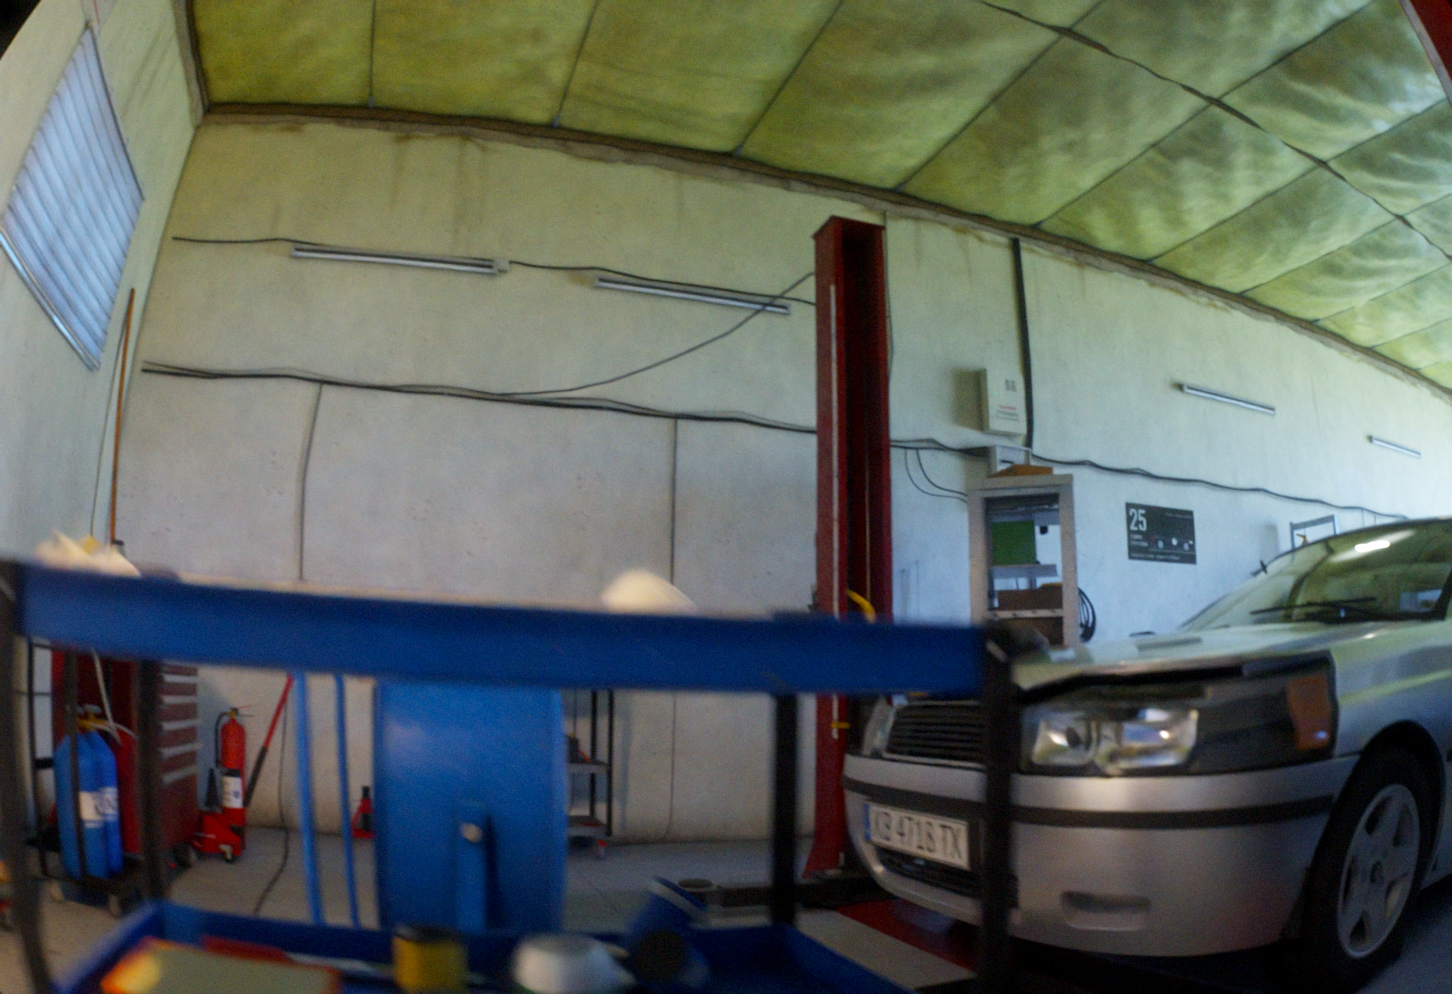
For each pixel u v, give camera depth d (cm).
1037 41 438.8
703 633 65.0
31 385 293.9
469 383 504.5
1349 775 168.7
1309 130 465.4
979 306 629.2
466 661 59.3
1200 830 160.0
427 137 518.6
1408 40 334.7
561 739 164.1
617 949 83.0
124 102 327.2
